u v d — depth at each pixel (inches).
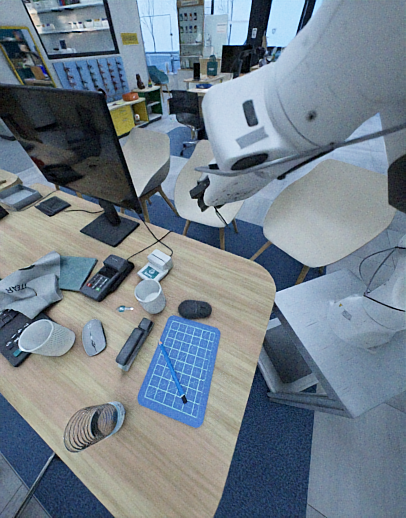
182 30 224.91
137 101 144.51
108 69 131.07
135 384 17.74
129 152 66.75
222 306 22.72
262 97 5.45
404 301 15.65
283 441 35.04
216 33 214.42
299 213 51.40
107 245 29.97
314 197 48.73
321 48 3.98
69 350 19.83
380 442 34.68
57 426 15.91
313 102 4.60
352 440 34.93
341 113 4.57
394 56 3.34
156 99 170.48
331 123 4.83
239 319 21.62
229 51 110.63
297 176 101.17
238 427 15.62
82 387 17.67
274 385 36.01
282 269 60.94
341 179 42.94
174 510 12.93
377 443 34.60
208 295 23.73
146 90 150.67
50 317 22.27
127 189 20.80
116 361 17.55
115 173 19.72
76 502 30.90
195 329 20.87
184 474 14.00
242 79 5.44
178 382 17.38
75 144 19.34
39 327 18.62
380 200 38.83
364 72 3.68
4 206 37.88
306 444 34.72
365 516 29.40
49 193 40.81
